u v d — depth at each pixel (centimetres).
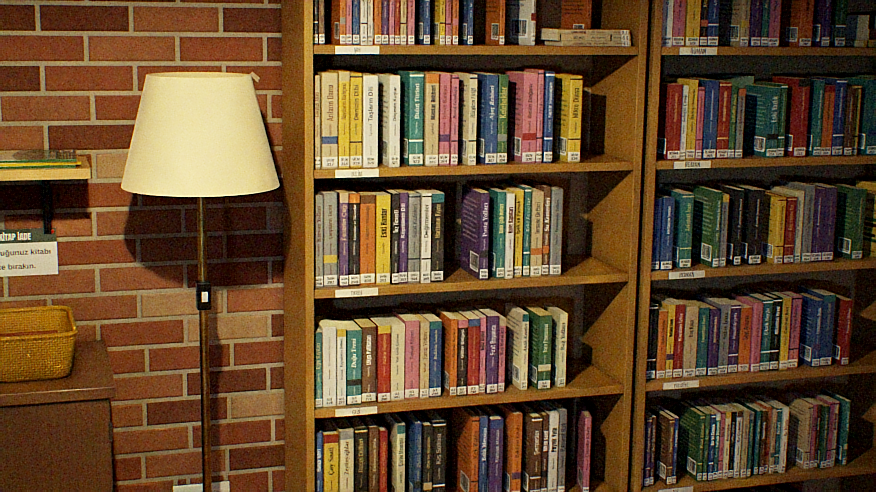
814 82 351.9
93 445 294.2
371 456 330.9
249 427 348.5
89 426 293.1
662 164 338.3
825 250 361.2
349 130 313.3
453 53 315.7
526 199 331.5
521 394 338.1
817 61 379.4
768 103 347.7
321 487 329.2
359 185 344.3
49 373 295.8
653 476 358.4
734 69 371.7
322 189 324.0
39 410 289.1
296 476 337.0
